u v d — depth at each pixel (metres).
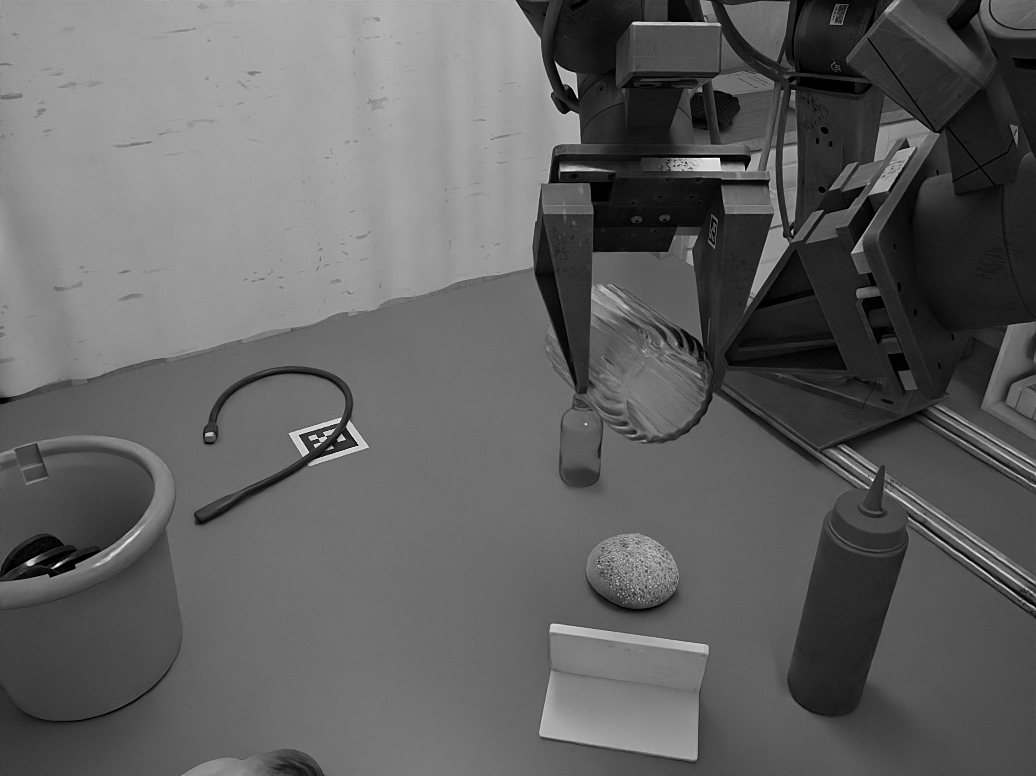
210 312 1.076
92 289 0.997
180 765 0.635
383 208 1.132
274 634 0.732
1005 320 0.349
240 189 1.028
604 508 0.860
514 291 1.219
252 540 0.821
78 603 0.599
